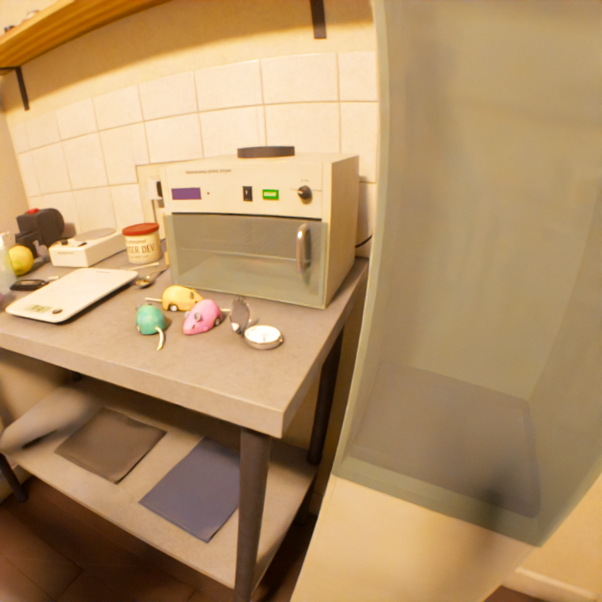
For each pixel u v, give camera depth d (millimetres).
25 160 1081
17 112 980
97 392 1442
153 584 1111
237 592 741
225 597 1038
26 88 905
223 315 552
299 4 450
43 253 950
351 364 845
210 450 1104
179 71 665
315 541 733
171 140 780
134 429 1233
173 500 985
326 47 481
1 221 1148
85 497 1047
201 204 545
